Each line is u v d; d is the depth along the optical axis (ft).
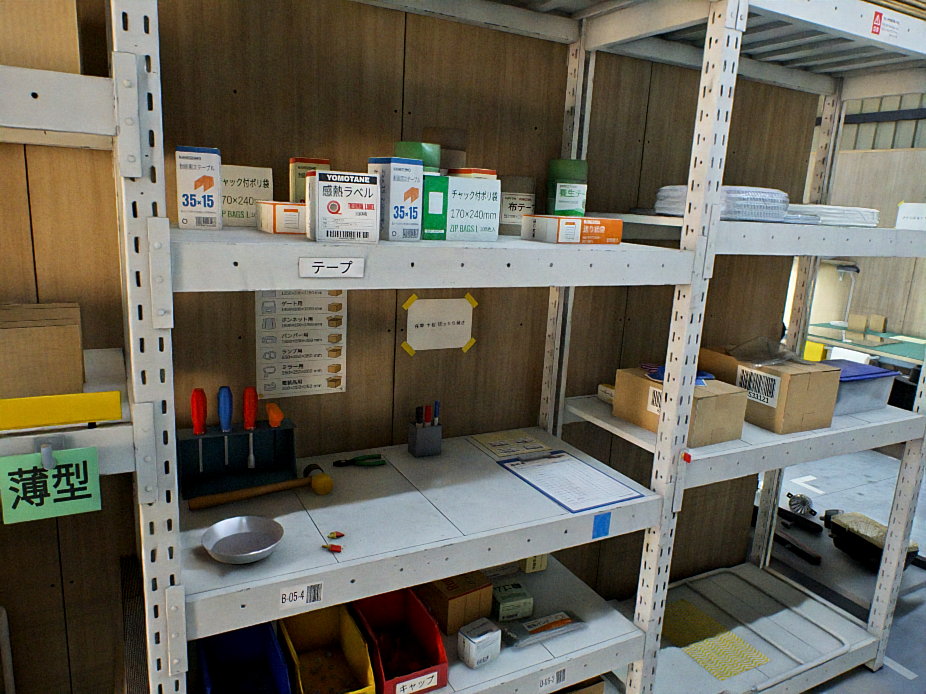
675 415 5.198
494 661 5.162
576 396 7.036
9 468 3.033
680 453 5.300
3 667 4.904
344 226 3.774
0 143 4.424
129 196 3.100
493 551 4.616
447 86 5.821
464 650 5.107
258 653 4.933
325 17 5.220
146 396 3.325
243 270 3.415
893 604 7.630
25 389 3.337
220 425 5.024
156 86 3.056
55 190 4.626
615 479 5.608
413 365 6.259
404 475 5.472
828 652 7.353
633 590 8.460
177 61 4.807
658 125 7.027
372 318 5.959
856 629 7.797
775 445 5.898
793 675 6.915
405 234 4.185
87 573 5.276
